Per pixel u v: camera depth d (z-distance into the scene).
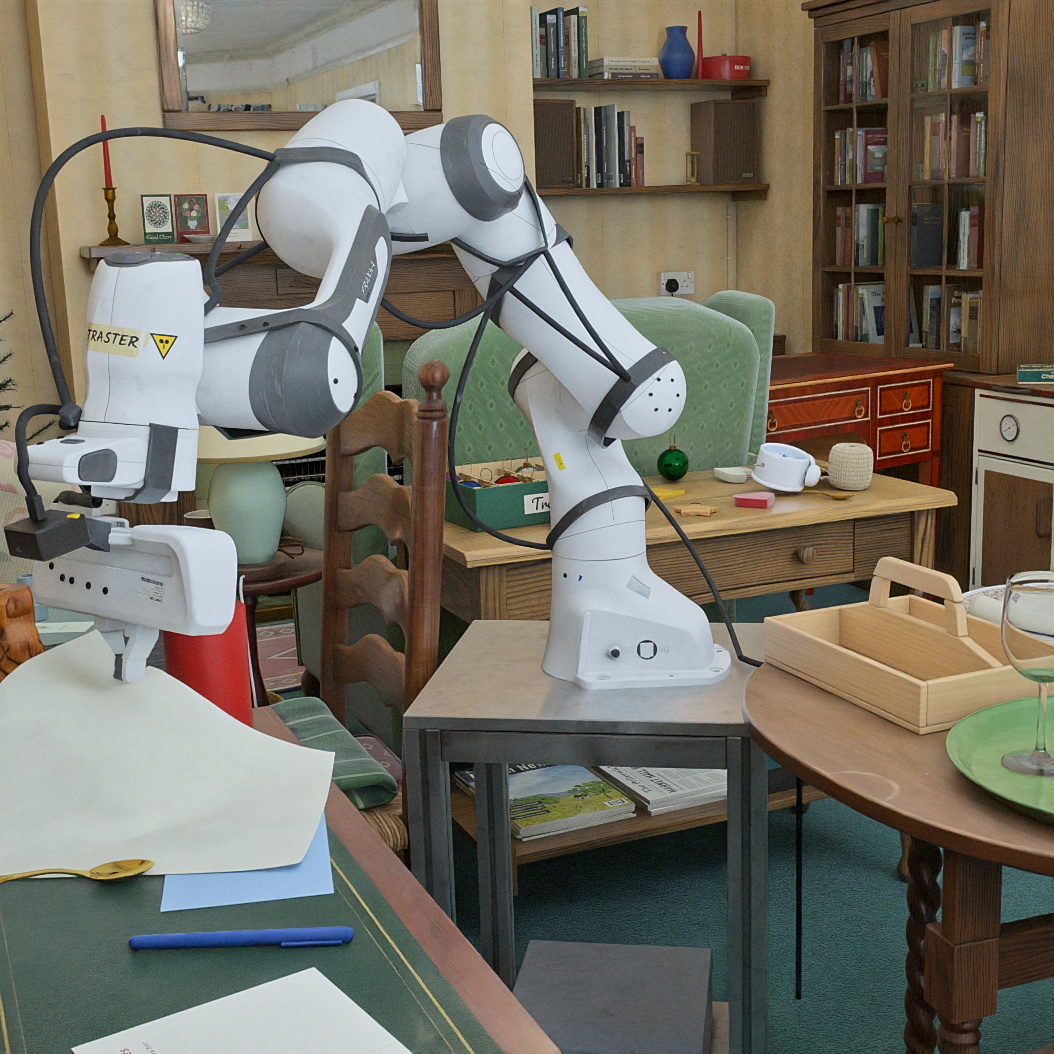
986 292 4.183
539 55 5.241
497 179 1.424
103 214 4.615
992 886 1.240
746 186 5.616
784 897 2.658
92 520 1.083
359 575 2.114
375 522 2.061
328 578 2.176
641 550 1.717
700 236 5.857
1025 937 1.277
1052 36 4.079
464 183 1.417
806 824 2.969
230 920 0.972
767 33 5.559
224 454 2.620
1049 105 4.116
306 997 0.868
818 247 4.906
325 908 0.984
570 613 1.707
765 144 5.654
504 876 2.019
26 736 1.100
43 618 2.017
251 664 2.902
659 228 5.780
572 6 5.479
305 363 1.128
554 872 2.789
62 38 4.480
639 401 1.590
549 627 1.758
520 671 1.757
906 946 2.468
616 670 1.703
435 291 5.034
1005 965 1.276
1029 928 1.282
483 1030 0.830
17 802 1.089
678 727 1.569
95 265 4.482
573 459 1.706
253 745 1.224
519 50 5.054
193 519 2.860
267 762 1.216
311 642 3.414
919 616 1.670
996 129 4.075
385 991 0.876
